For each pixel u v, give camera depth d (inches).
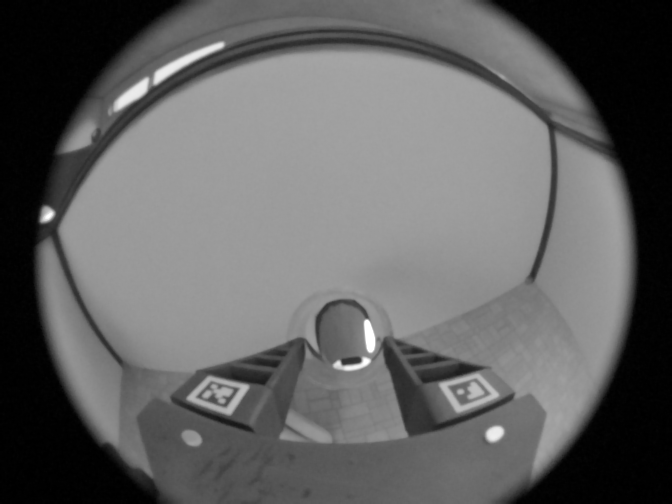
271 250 13.20
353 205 12.77
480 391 1.99
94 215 7.31
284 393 3.13
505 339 17.60
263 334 16.97
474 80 8.65
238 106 8.32
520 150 12.32
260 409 2.12
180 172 9.26
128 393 12.34
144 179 8.51
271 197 11.50
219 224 11.55
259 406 2.15
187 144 8.56
